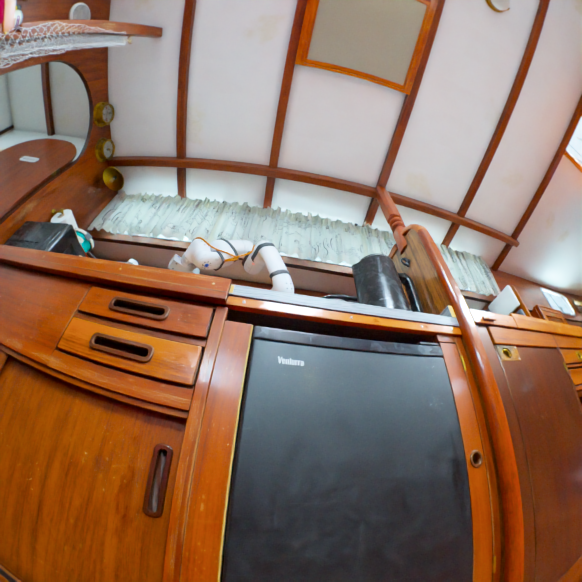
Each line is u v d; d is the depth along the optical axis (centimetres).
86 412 32.6
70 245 70.9
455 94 89.3
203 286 50.2
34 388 31.3
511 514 23.4
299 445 34.8
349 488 30.8
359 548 24.0
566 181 103.6
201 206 129.0
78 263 47.8
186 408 35.9
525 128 90.2
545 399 42.8
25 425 26.1
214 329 46.6
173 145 118.5
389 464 33.8
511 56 62.7
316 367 44.6
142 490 27.2
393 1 57.5
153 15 64.6
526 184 115.0
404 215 143.5
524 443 34.8
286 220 133.3
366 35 73.0
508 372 47.7
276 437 35.1
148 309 47.2
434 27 64.0
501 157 107.6
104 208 121.7
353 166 126.0
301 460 33.2
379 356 48.2
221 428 35.2
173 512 24.5
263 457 32.7
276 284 89.4
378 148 117.7
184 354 41.4
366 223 145.3
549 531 18.5
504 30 53.0
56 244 62.9
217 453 32.4
